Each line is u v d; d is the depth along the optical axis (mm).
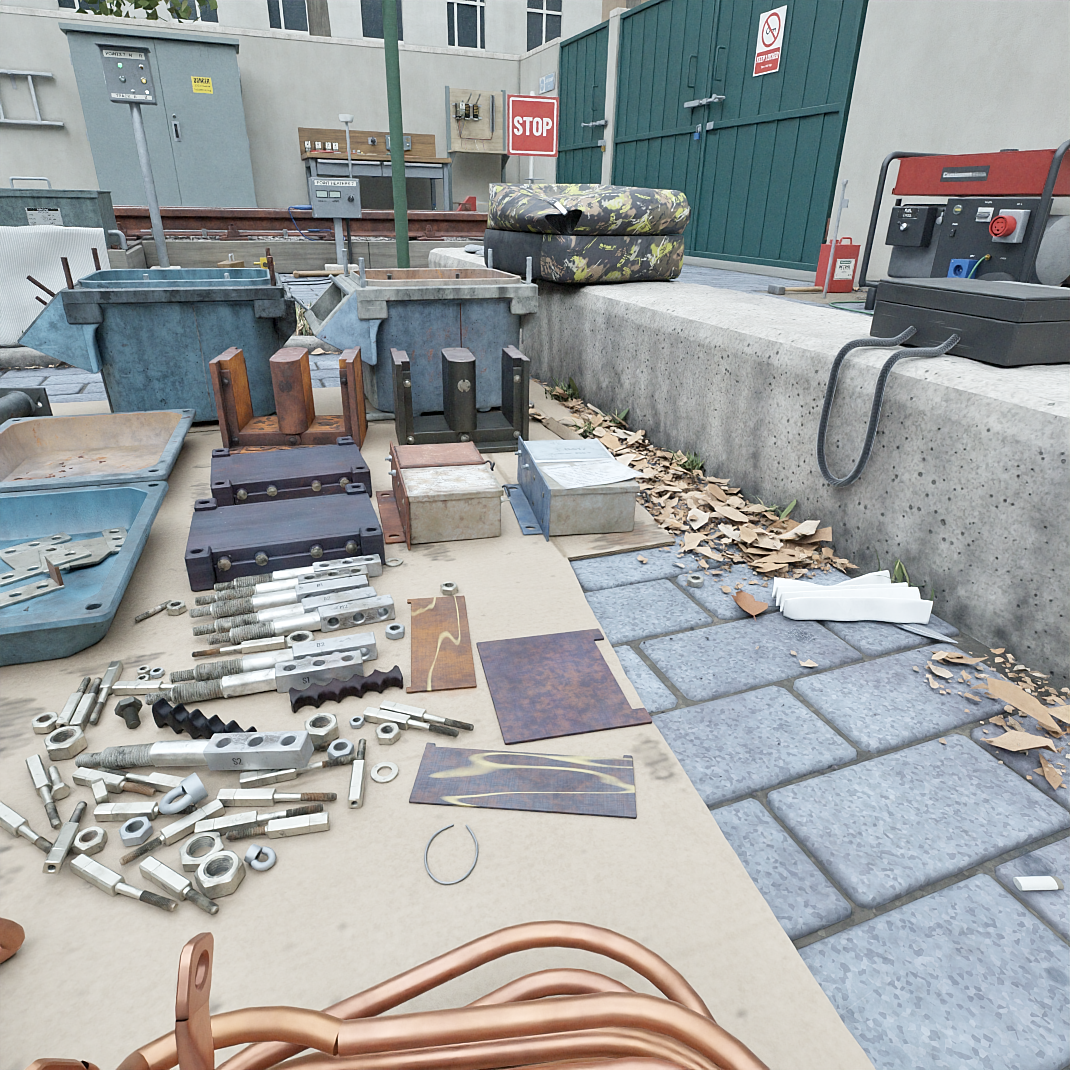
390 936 405
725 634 713
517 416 1213
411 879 439
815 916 428
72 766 521
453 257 2320
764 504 1004
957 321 797
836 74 3845
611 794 503
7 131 6398
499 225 1631
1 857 448
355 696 601
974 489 702
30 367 1738
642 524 938
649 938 407
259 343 1262
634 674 650
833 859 466
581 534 906
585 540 890
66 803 489
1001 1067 354
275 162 7238
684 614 747
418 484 871
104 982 378
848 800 512
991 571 697
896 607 726
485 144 7734
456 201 8016
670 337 1172
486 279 1305
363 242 4199
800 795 516
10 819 464
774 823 493
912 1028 371
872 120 3652
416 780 512
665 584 805
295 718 574
